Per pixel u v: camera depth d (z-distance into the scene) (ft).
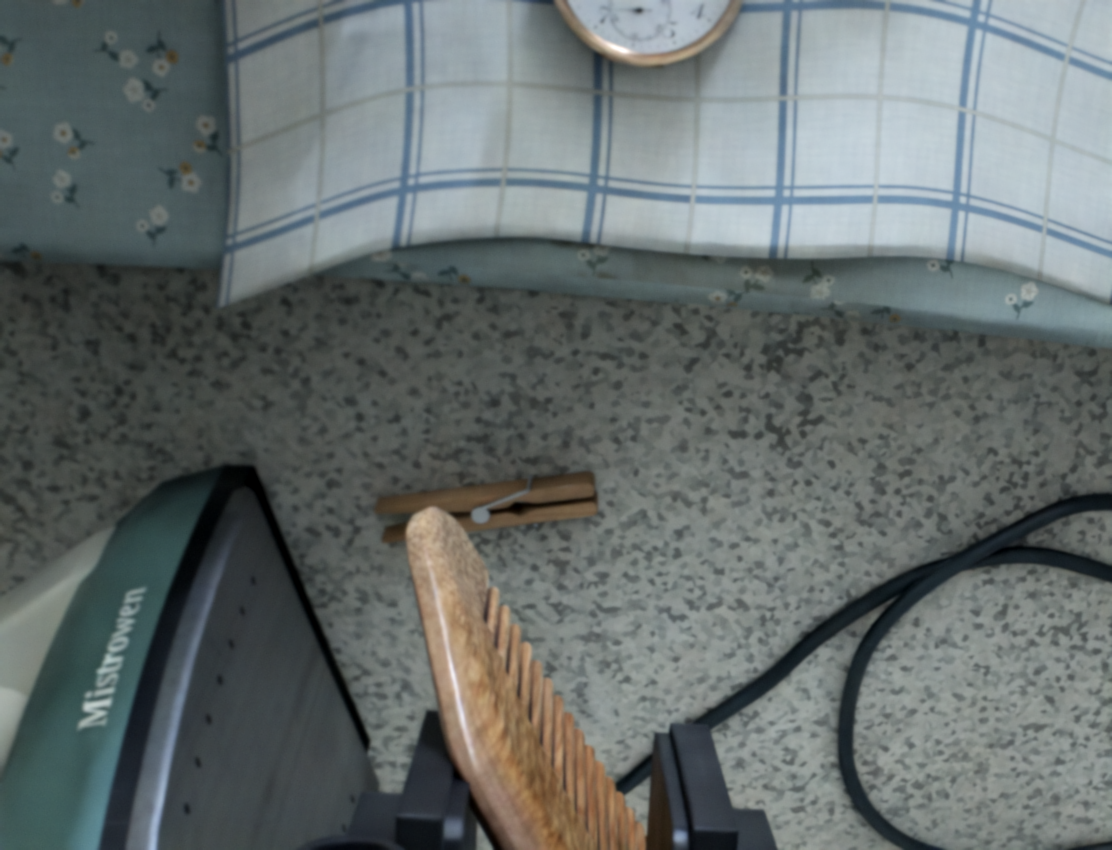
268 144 1.152
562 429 1.531
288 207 1.187
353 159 1.179
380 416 1.485
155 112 1.123
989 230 1.315
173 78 1.112
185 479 1.465
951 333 1.548
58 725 1.166
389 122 1.168
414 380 1.471
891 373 1.562
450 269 1.252
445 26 1.134
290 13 1.101
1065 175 1.300
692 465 1.580
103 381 1.404
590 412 1.526
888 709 1.802
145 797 1.068
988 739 1.854
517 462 1.542
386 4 1.114
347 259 1.224
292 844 1.316
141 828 1.048
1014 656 1.791
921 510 1.659
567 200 1.233
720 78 1.199
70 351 1.379
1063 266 1.347
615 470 1.567
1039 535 1.704
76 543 1.493
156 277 1.358
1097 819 1.960
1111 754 1.902
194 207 1.174
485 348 1.467
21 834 1.091
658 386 1.524
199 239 1.190
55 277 1.335
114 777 1.106
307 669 1.453
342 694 1.640
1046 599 1.754
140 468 1.463
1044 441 1.638
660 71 1.189
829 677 1.762
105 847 1.057
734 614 1.692
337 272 1.238
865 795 1.853
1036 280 1.353
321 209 1.195
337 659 1.632
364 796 0.573
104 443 1.439
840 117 1.236
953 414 1.601
